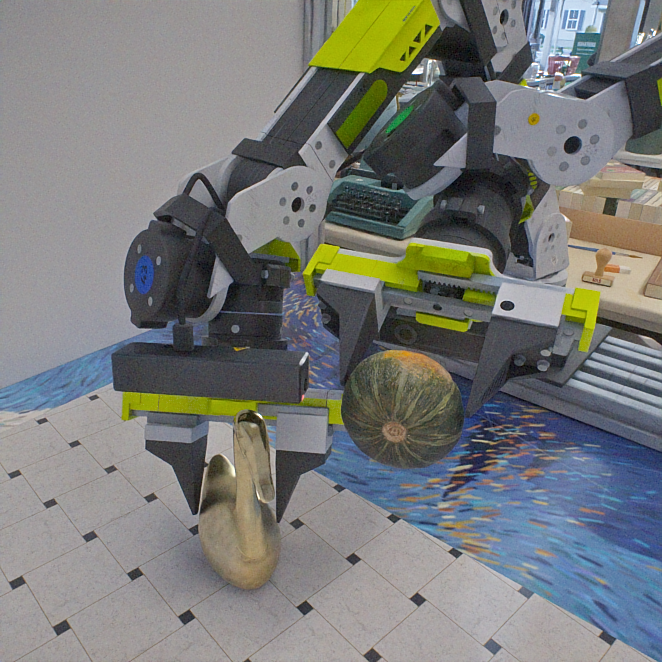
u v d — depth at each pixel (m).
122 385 0.399
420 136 0.409
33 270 0.693
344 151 0.456
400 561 0.496
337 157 0.453
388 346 0.826
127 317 0.815
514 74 0.548
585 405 0.687
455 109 0.467
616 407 0.658
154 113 0.755
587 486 0.592
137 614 0.444
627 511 0.564
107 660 0.412
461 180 0.442
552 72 7.555
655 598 0.479
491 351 0.353
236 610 0.450
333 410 0.463
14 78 0.619
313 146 0.435
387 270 0.415
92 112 0.693
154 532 0.515
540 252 0.691
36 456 0.597
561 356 0.700
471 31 0.487
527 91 0.394
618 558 0.513
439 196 0.467
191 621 0.441
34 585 0.464
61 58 0.649
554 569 0.500
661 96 0.399
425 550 0.508
